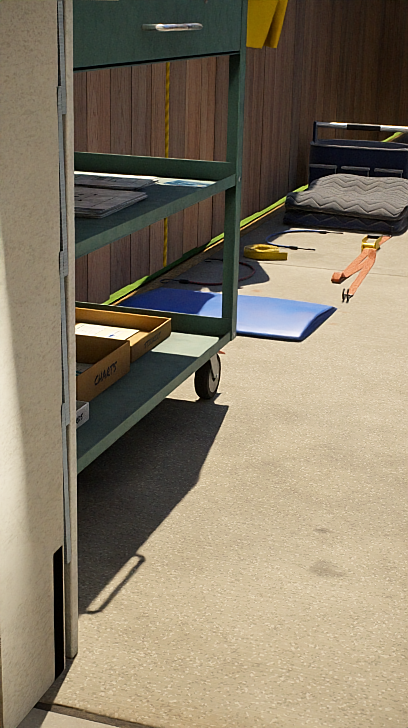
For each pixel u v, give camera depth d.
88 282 2.911
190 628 1.528
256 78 4.118
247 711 1.352
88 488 1.954
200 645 1.488
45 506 1.315
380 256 3.820
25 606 1.296
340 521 1.855
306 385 2.511
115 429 1.812
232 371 2.592
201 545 1.761
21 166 1.161
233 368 2.614
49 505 1.325
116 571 1.674
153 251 3.327
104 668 1.431
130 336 2.363
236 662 1.452
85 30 1.530
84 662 1.443
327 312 3.064
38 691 1.358
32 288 1.218
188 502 1.910
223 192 3.900
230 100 2.259
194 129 3.545
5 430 1.197
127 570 1.678
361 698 1.384
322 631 1.529
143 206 1.998
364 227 4.214
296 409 2.361
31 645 1.324
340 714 1.351
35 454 1.273
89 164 2.388
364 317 3.069
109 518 1.844
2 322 1.162
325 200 4.269
